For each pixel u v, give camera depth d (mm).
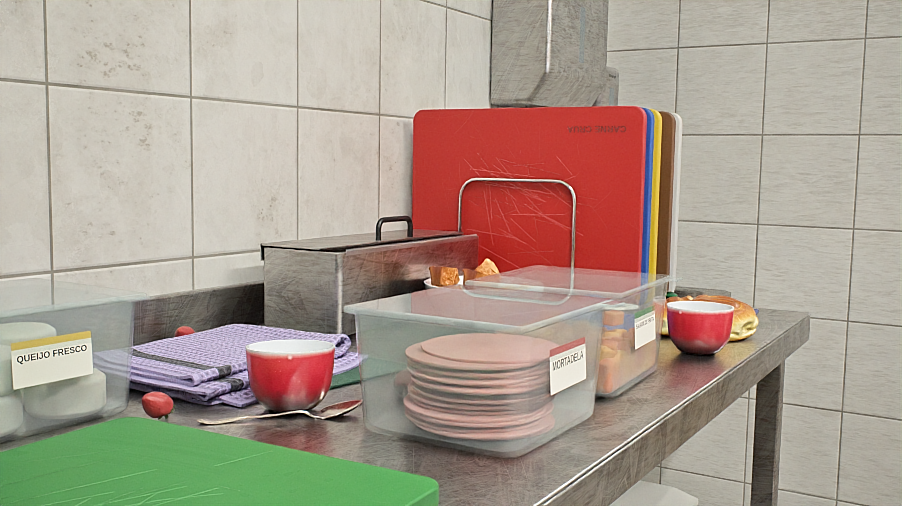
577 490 667
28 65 950
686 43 2117
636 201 1341
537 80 1722
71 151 1000
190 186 1149
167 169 1116
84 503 556
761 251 2068
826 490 2036
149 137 1089
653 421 812
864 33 1924
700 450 2177
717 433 2152
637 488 2079
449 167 1499
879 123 1923
